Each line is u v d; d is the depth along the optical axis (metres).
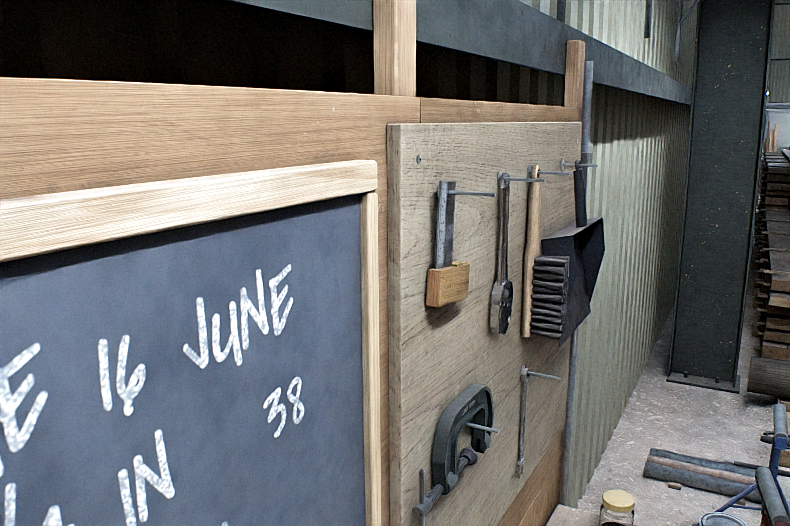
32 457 0.349
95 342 0.379
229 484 0.496
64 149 0.367
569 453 1.557
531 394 1.217
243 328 0.493
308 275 0.560
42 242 0.334
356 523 0.678
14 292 0.332
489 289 0.957
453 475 0.845
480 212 0.895
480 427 0.854
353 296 0.628
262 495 0.533
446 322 0.830
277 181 0.498
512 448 1.146
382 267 0.707
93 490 0.386
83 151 0.378
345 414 0.637
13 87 0.337
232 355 0.485
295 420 0.563
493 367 1.009
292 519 0.574
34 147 0.351
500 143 0.937
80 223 0.353
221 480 0.487
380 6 0.710
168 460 0.438
